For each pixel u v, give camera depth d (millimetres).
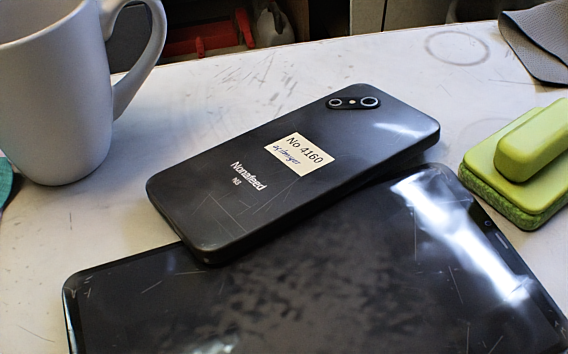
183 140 344
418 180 293
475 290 242
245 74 390
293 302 245
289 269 259
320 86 374
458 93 361
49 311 260
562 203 279
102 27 289
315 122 328
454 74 377
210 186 292
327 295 247
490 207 290
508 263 251
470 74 376
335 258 262
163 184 297
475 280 246
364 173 288
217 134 346
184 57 1816
